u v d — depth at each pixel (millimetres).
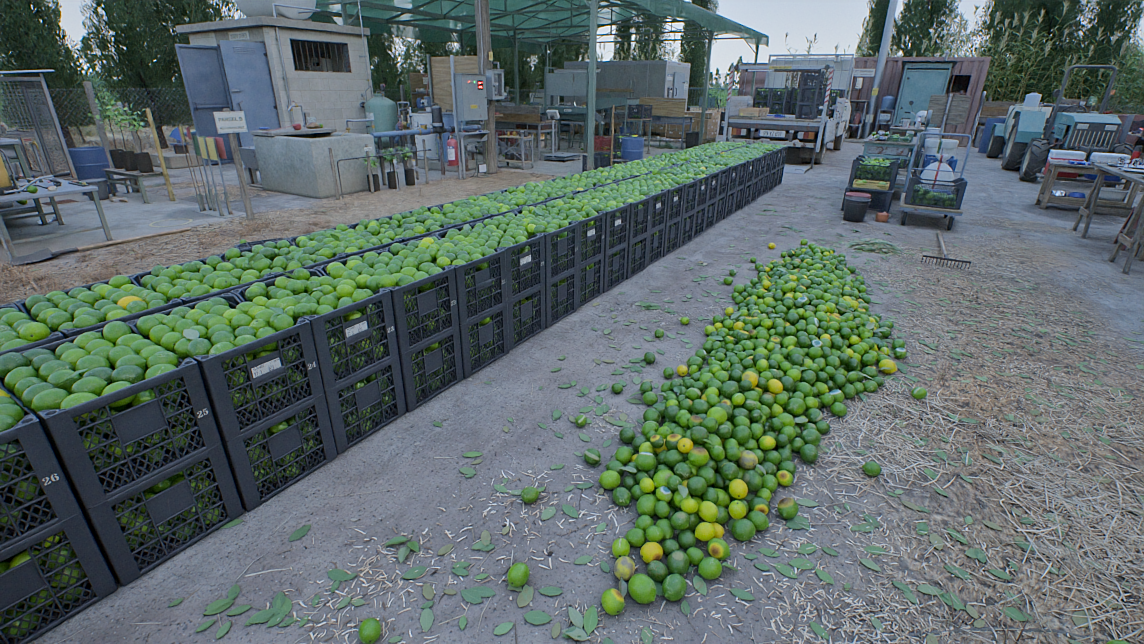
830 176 9551
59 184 4763
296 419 1892
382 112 9888
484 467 2053
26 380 1437
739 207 6661
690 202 4976
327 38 9608
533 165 10302
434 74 10040
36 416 1332
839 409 2377
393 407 2312
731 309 3454
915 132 10975
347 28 9771
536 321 3152
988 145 13429
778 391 2369
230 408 1675
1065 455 2155
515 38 14951
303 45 11023
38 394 1357
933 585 1574
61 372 1463
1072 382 2706
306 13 9743
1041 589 1560
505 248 2733
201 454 1634
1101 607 1502
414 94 14512
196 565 1602
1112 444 2224
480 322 2731
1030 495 1936
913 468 2075
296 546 1680
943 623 1458
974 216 6547
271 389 1794
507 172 9345
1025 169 9295
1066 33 18048
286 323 1800
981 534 1762
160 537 1580
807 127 10292
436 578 1581
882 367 2769
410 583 1563
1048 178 7197
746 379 2351
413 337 2313
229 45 8423
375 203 6693
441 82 10021
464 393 2547
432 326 2421
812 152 10888
